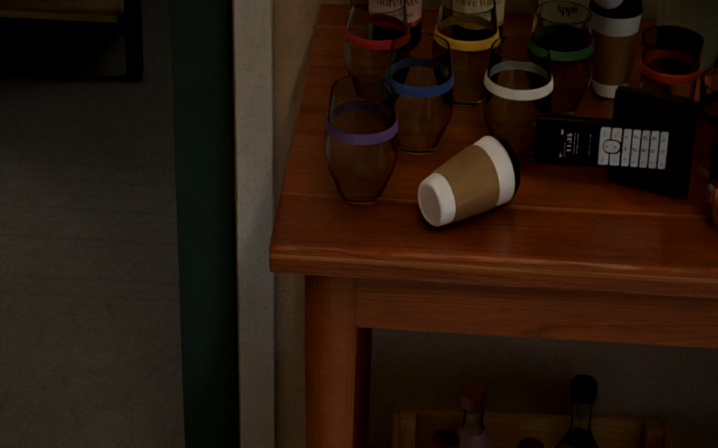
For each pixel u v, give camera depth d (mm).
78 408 2858
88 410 2854
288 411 2365
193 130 2231
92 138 3797
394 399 2343
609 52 1807
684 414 2317
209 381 2401
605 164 1625
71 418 2832
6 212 3476
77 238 3385
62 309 3142
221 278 2326
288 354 2324
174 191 3576
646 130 1604
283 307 2292
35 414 2840
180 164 2254
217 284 2331
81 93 4016
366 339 2186
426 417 2127
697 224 1585
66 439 2779
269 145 2172
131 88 4048
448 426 2132
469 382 2321
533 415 2125
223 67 2188
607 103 1828
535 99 1658
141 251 3343
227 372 2392
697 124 1785
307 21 2109
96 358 2997
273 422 2359
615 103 1622
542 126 1617
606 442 2133
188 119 2225
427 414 2125
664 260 1522
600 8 1793
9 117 3887
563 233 1564
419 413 2125
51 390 2904
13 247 3346
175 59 2189
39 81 4073
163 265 3296
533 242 1547
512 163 1571
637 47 1972
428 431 2136
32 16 4031
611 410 2323
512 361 2301
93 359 2993
